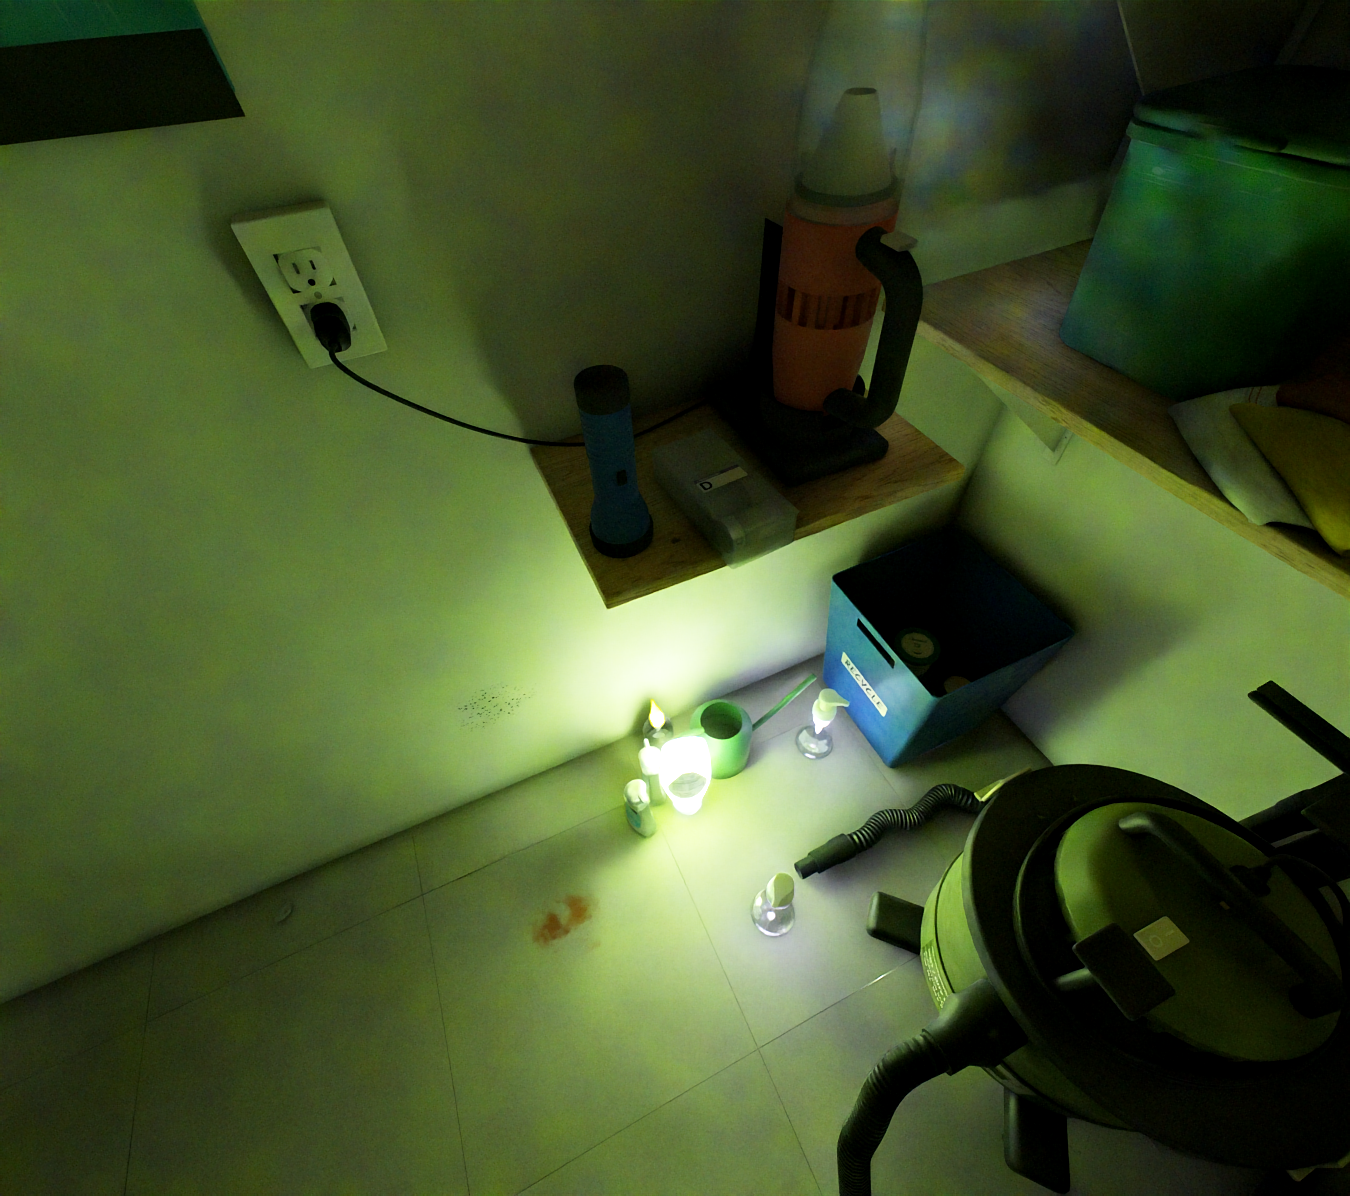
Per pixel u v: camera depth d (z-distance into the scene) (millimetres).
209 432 564
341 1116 933
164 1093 965
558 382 675
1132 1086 594
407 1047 982
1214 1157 567
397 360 588
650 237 606
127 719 751
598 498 556
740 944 1053
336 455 628
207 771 871
